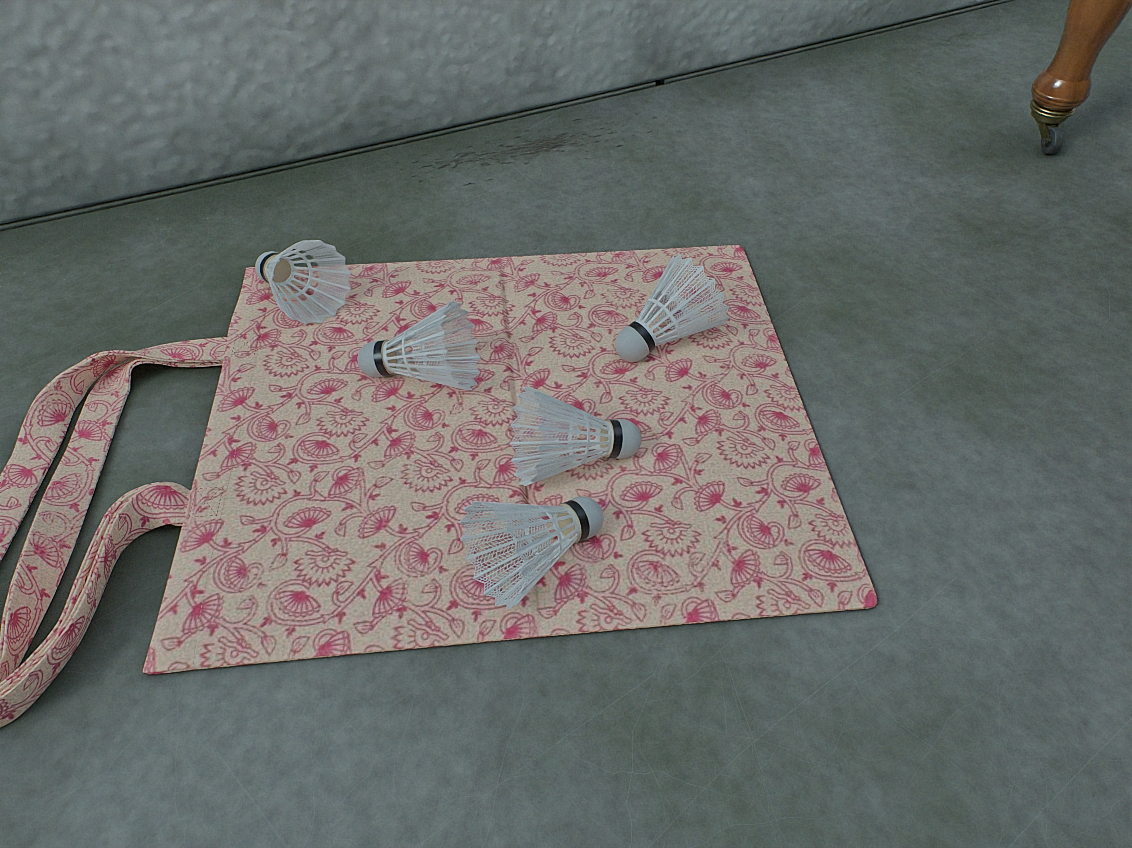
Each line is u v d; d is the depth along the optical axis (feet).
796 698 1.557
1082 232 2.525
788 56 3.311
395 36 2.645
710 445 1.916
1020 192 2.669
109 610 1.682
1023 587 1.715
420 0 2.604
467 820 1.416
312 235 2.525
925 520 1.825
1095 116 2.979
